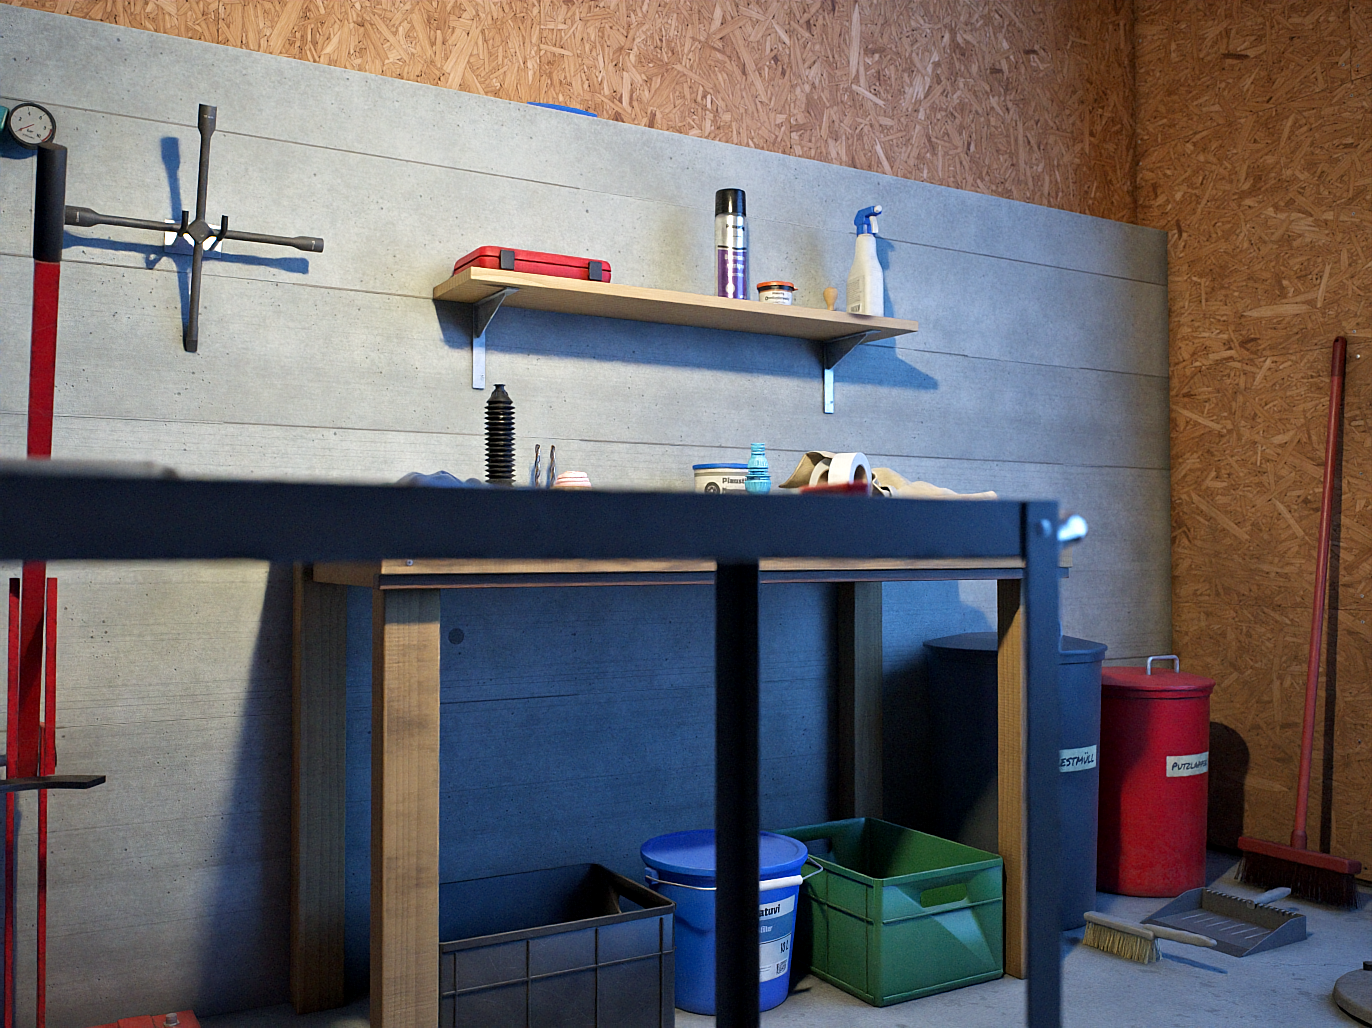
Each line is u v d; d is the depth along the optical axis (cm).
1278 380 302.4
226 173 208.7
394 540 57.5
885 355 281.0
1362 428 283.7
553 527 61.6
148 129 202.6
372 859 167.6
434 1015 166.6
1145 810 273.8
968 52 309.9
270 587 210.8
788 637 265.3
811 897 224.5
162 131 203.7
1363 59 284.5
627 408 246.9
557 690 237.5
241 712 207.8
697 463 254.8
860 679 266.4
